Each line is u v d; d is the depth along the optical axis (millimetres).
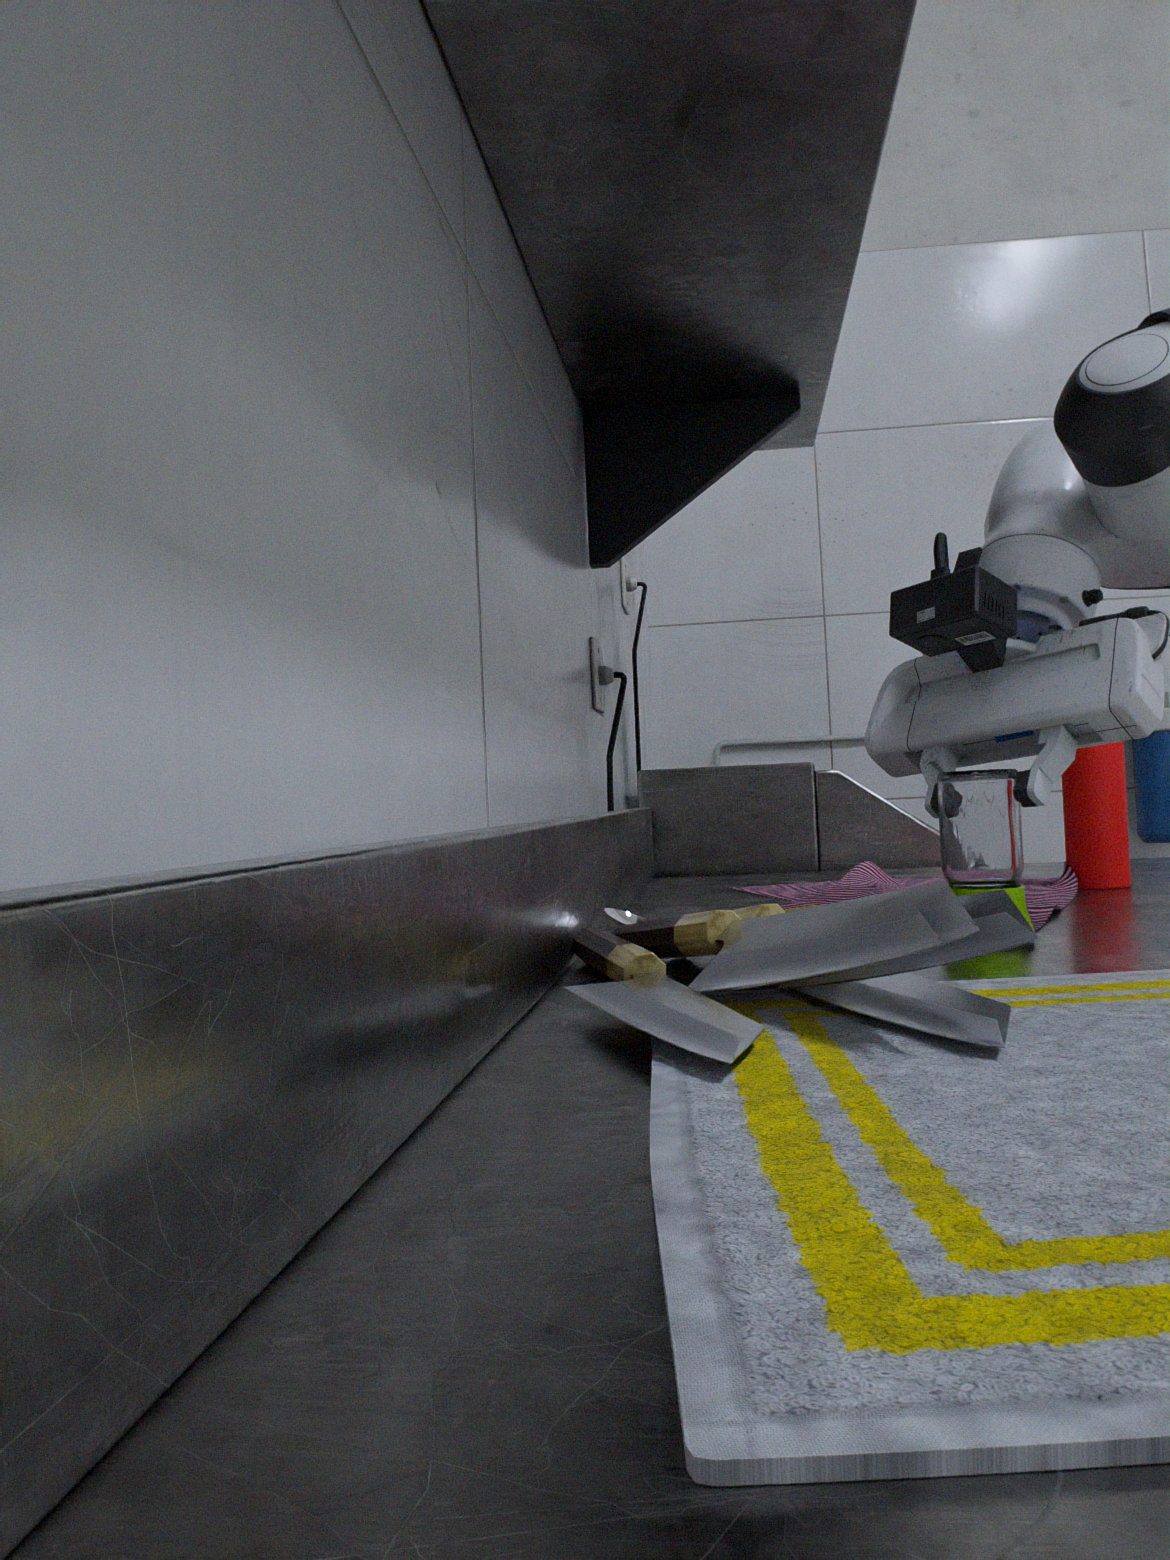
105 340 254
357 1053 285
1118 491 677
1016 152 2031
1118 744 970
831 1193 256
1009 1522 141
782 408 1160
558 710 930
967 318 2037
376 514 457
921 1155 278
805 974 440
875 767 2043
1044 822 2002
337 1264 237
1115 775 966
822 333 1008
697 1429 161
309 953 257
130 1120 177
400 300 506
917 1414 161
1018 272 2027
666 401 1169
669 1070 381
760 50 609
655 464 1176
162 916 191
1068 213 2017
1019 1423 157
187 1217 193
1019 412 2022
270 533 347
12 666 216
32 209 226
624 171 729
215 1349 199
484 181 717
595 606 1240
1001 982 517
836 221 805
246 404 333
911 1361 177
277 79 365
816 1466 152
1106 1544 135
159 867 270
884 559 2048
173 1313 186
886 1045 402
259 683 334
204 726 297
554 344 1012
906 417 2048
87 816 240
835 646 2057
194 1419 175
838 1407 164
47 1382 150
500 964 463
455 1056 383
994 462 2026
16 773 216
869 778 2044
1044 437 777
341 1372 190
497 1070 409
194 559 295
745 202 774
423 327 546
